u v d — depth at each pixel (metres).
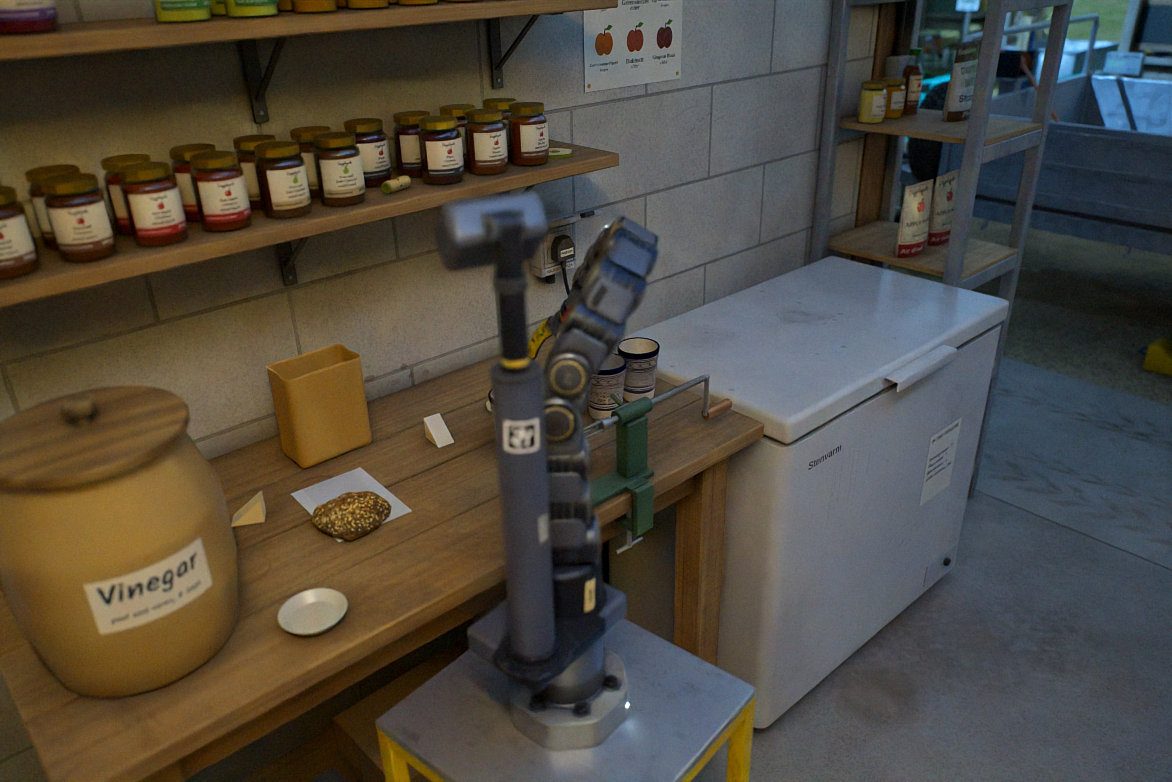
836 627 2.138
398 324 1.770
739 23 2.150
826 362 1.909
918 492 2.212
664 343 2.021
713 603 1.811
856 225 2.793
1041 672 2.246
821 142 2.518
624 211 2.091
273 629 1.185
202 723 1.043
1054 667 2.261
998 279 4.794
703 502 1.672
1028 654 2.303
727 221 2.359
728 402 1.610
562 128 1.890
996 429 3.349
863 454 1.940
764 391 1.794
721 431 1.633
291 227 1.322
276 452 1.604
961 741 2.061
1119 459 3.139
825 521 1.920
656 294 2.262
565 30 1.815
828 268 2.450
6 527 0.981
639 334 2.070
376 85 1.579
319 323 1.653
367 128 1.474
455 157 1.505
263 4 1.224
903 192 5.233
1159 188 3.501
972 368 2.191
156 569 1.017
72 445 0.995
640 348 1.757
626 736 1.185
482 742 1.181
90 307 1.381
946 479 2.306
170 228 1.235
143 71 1.326
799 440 1.746
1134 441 3.246
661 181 2.143
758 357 1.941
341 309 1.674
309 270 1.606
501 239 0.823
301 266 1.593
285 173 1.320
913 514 2.235
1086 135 3.630
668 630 2.185
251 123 1.455
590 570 1.096
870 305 2.197
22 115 1.243
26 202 1.279
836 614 2.114
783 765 2.013
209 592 1.087
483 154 1.554
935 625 2.408
